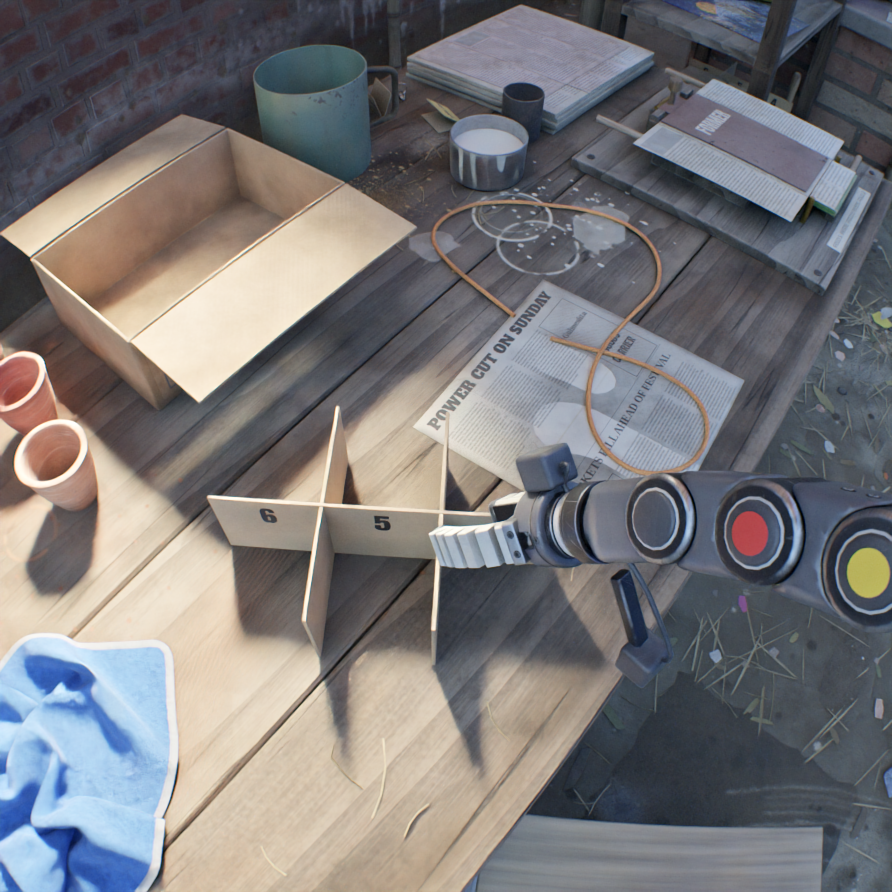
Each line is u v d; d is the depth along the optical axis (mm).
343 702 574
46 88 1497
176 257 862
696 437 733
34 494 670
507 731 564
